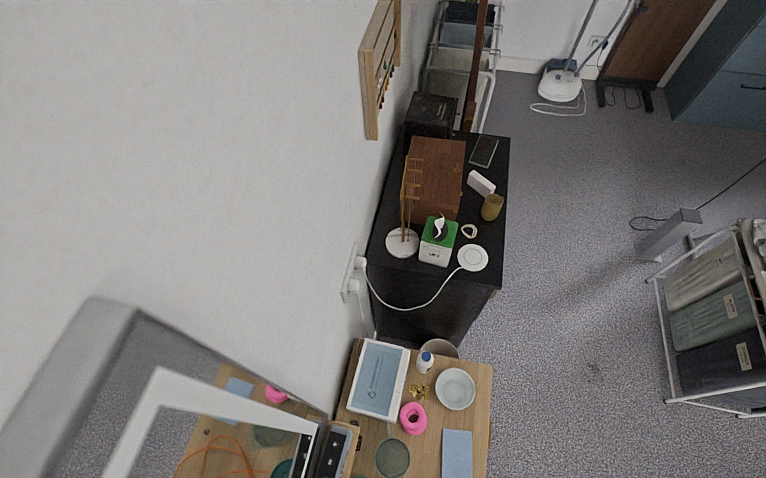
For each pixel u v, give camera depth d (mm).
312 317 737
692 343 1686
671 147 2574
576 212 2324
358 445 1052
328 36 566
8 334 192
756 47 2151
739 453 1657
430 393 1118
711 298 1615
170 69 270
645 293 2045
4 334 191
